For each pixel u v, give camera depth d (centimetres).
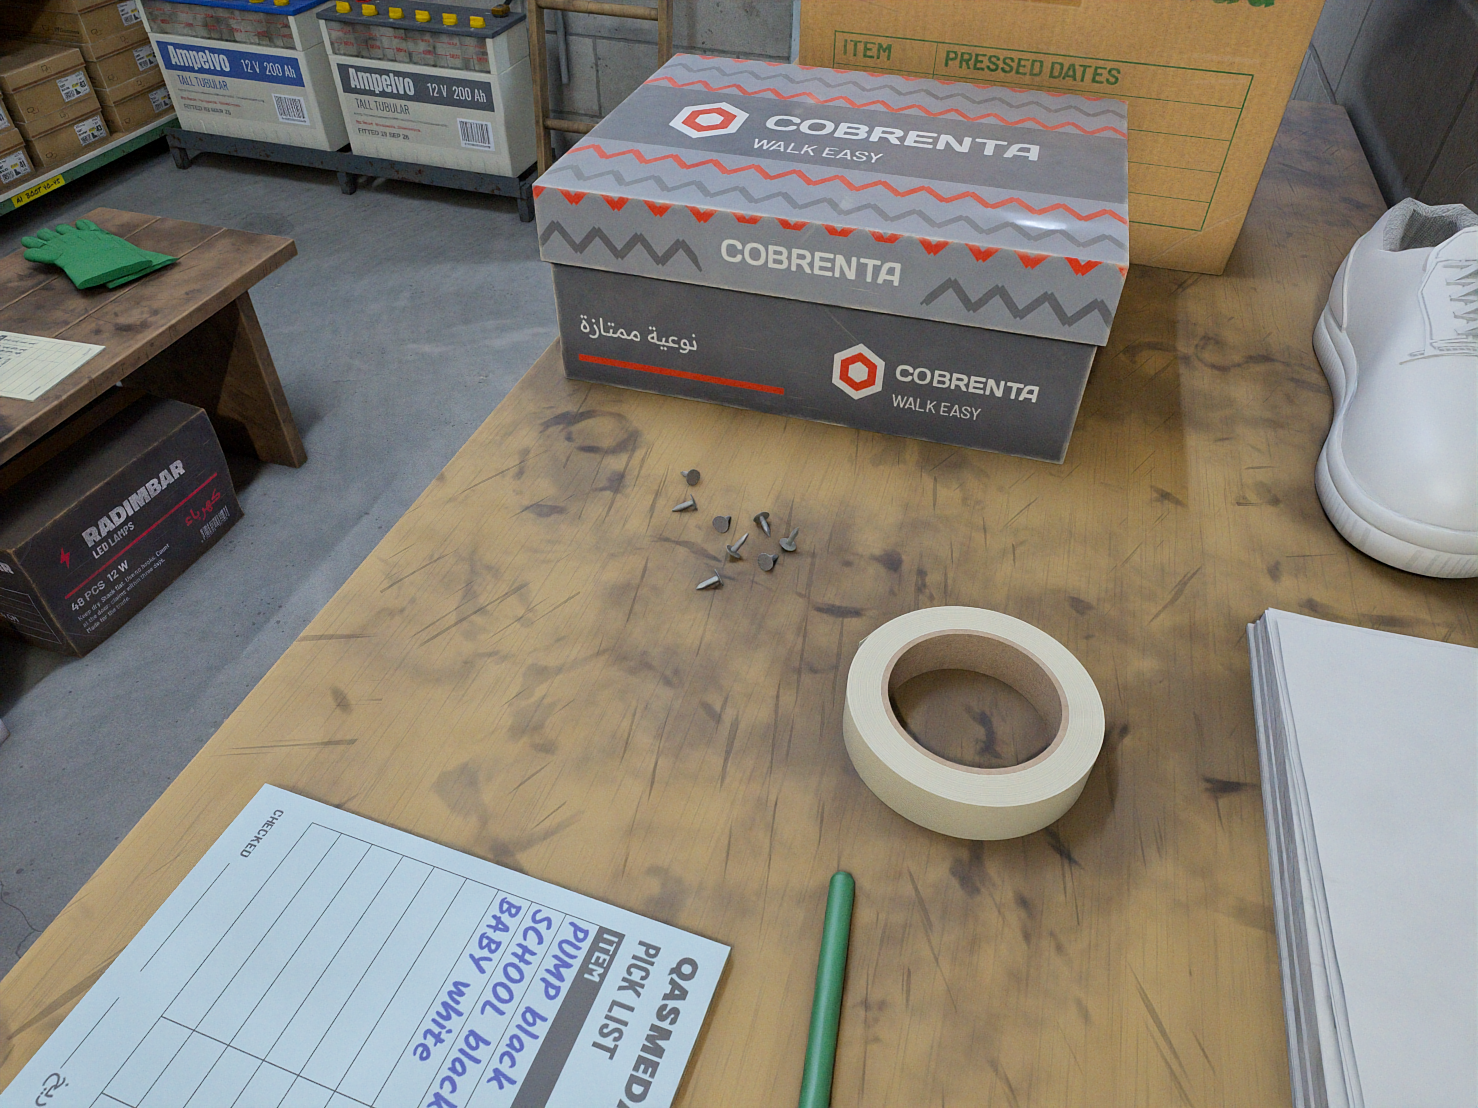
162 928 37.2
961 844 41.2
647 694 46.7
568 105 284.8
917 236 53.1
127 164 305.3
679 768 43.7
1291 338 72.1
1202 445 62.2
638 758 44.0
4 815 138.5
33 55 268.1
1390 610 51.8
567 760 43.9
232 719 45.2
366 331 235.7
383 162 281.2
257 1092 33.1
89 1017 34.8
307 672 47.3
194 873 38.9
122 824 137.8
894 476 59.3
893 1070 34.6
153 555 167.2
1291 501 58.3
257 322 177.6
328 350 229.1
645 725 45.4
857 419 62.2
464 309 244.2
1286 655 46.3
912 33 73.7
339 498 190.3
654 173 58.5
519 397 64.6
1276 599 52.2
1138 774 43.9
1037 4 70.2
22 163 265.2
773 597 51.6
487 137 269.7
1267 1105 34.0
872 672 44.7
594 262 59.4
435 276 256.4
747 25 256.8
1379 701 44.4
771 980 36.9
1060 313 53.7
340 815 40.9
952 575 53.1
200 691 155.3
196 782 42.7
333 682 46.9
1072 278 52.3
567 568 52.9
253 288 249.8
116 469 157.2
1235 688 47.7
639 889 39.4
